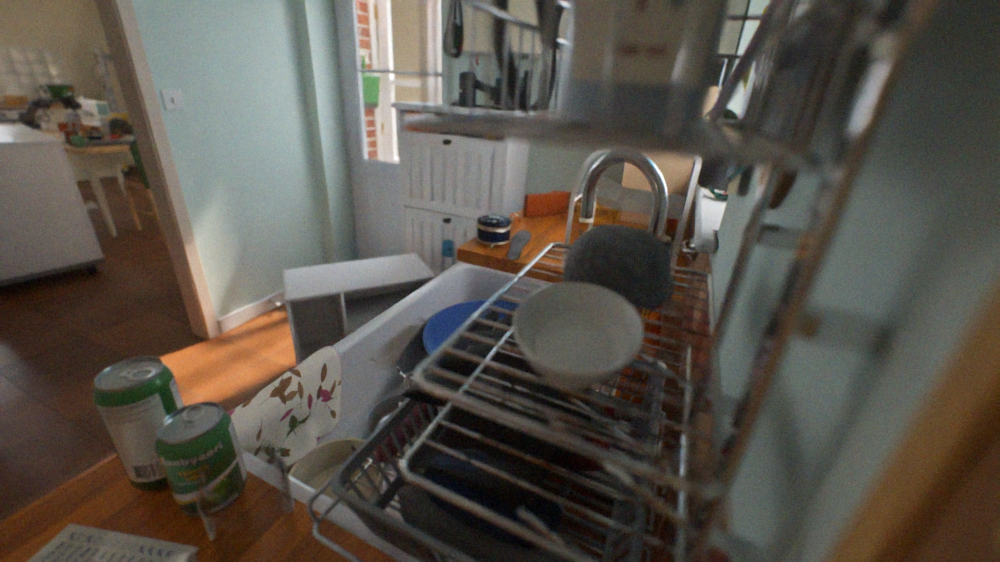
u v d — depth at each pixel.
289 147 2.458
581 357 0.259
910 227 0.143
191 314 2.224
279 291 2.607
